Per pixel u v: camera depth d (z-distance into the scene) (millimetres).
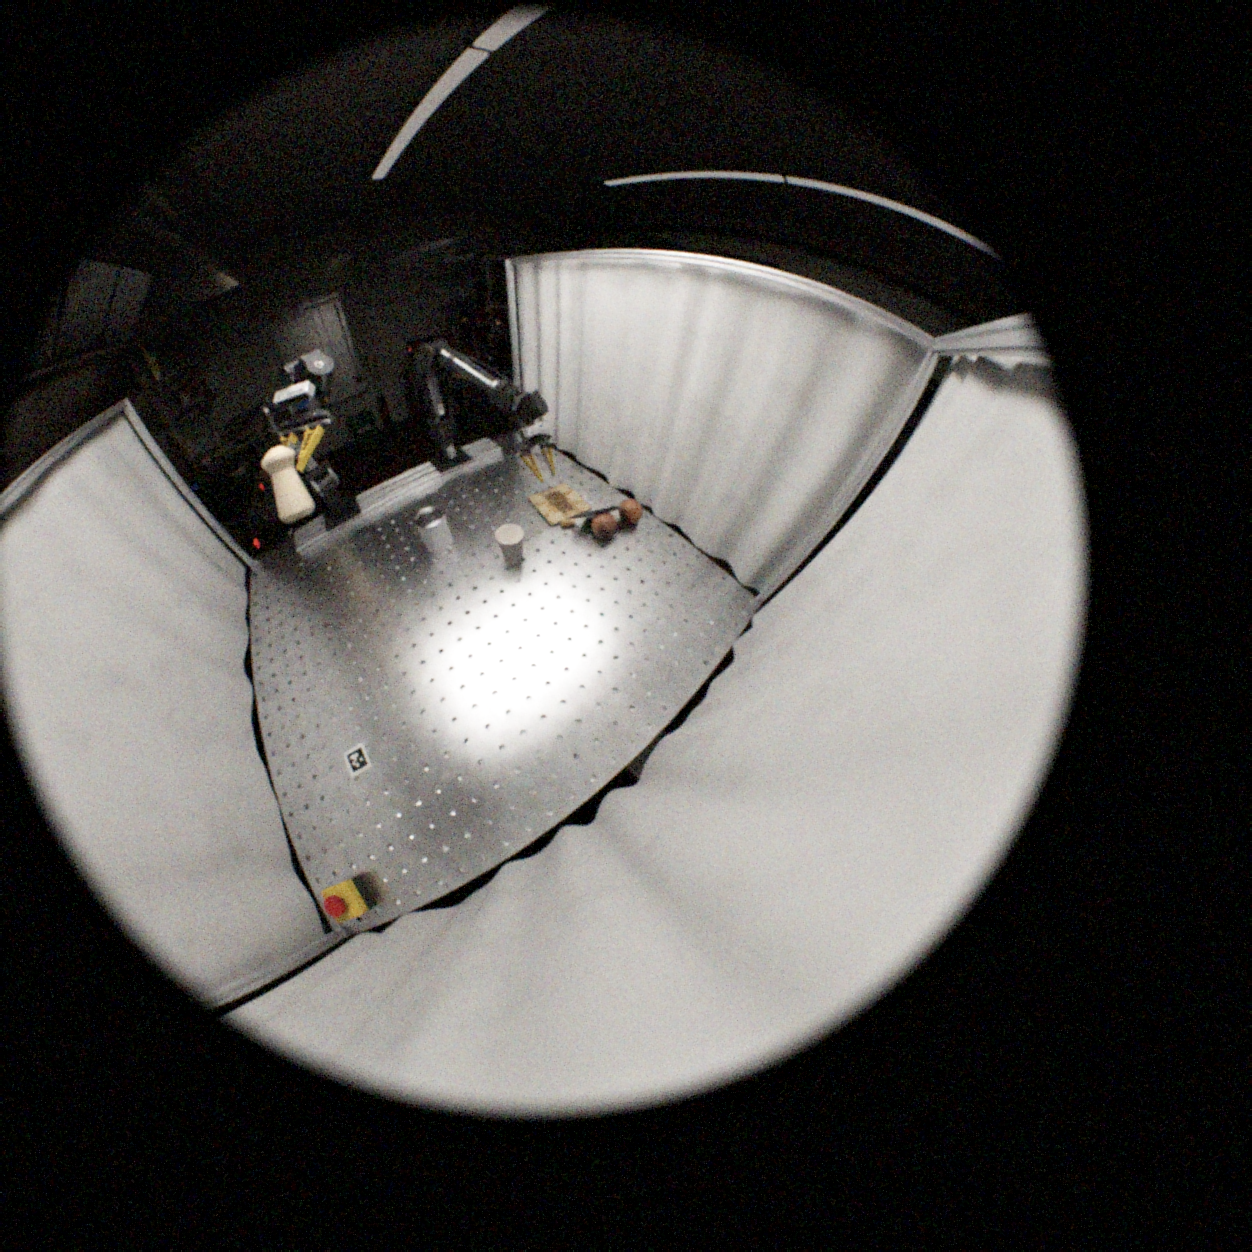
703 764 261
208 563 566
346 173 711
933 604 89
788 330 330
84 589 152
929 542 114
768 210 1055
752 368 436
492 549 807
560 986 66
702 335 474
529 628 657
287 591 729
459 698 559
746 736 220
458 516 896
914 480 172
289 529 1540
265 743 457
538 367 973
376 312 2228
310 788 414
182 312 733
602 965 73
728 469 603
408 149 664
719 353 466
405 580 748
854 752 89
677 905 99
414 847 371
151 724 213
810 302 268
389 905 291
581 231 2454
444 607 695
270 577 765
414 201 1498
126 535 277
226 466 1286
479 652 623
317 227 1218
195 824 179
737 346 433
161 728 230
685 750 339
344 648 623
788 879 59
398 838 379
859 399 288
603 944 91
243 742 417
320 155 447
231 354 1549
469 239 2142
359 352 2414
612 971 66
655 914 107
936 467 135
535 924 153
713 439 608
